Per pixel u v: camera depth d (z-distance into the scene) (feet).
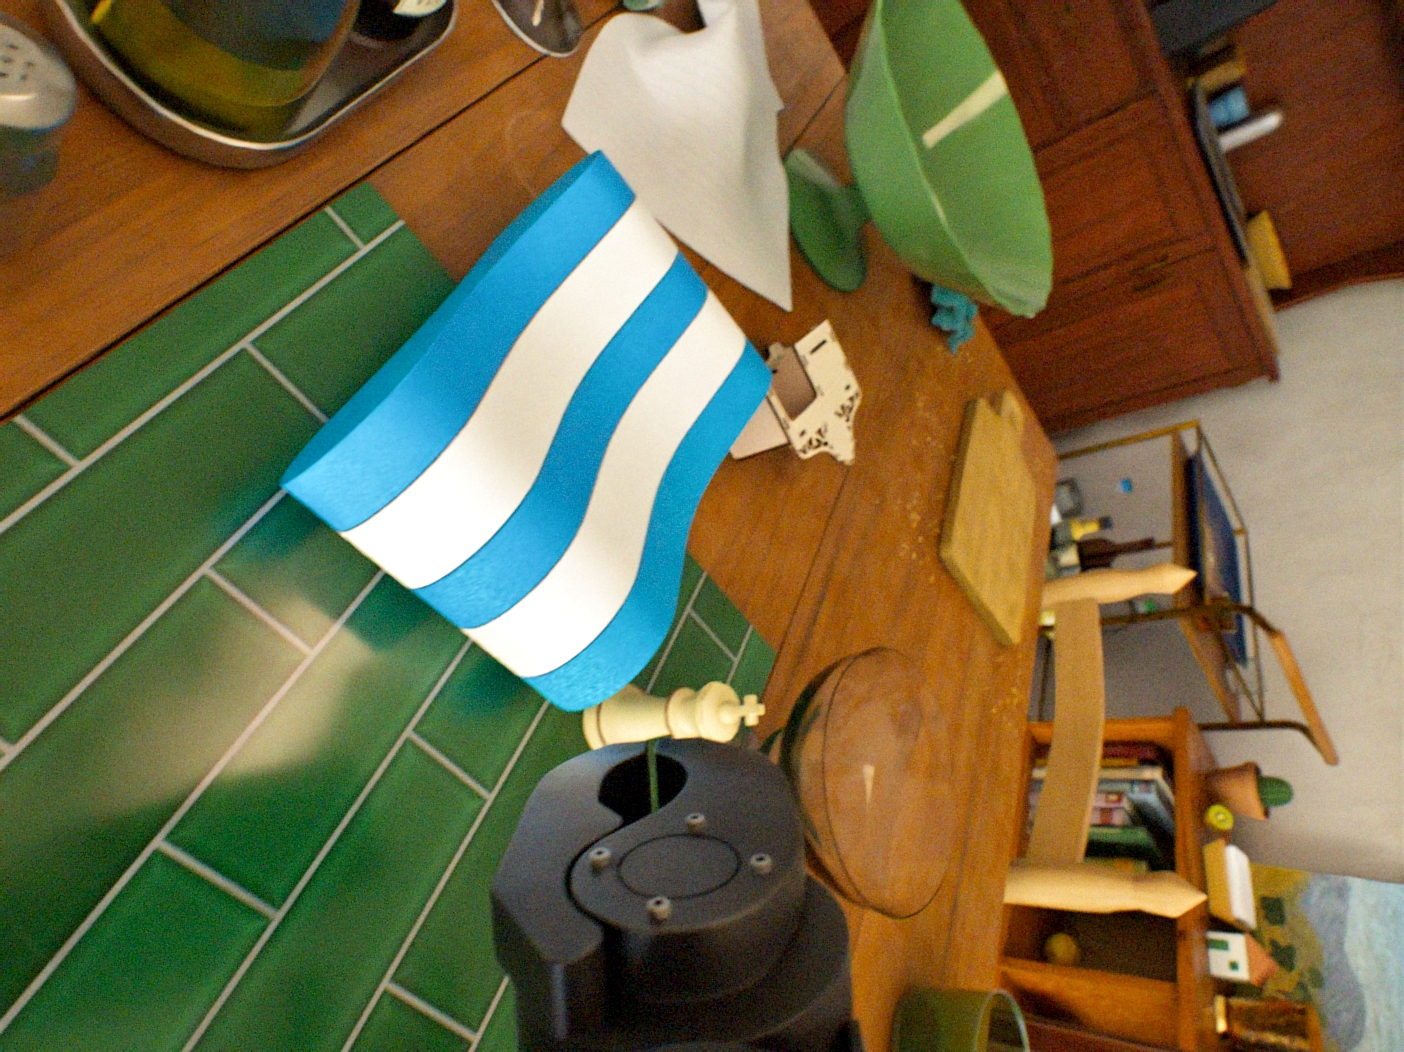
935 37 2.093
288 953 0.886
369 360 1.116
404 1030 0.956
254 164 1.031
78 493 0.840
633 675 1.052
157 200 0.967
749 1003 0.448
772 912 0.479
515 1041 1.052
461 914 1.037
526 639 0.998
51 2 0.882
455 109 1.339
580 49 1.611
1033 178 2.250
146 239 0.948
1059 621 2.893
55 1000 0.742
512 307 1.081
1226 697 5.188
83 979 0.759
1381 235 7.466
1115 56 6.148
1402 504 5.982
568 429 1.080
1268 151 7.348
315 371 1.056
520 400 1.018
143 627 0.855
